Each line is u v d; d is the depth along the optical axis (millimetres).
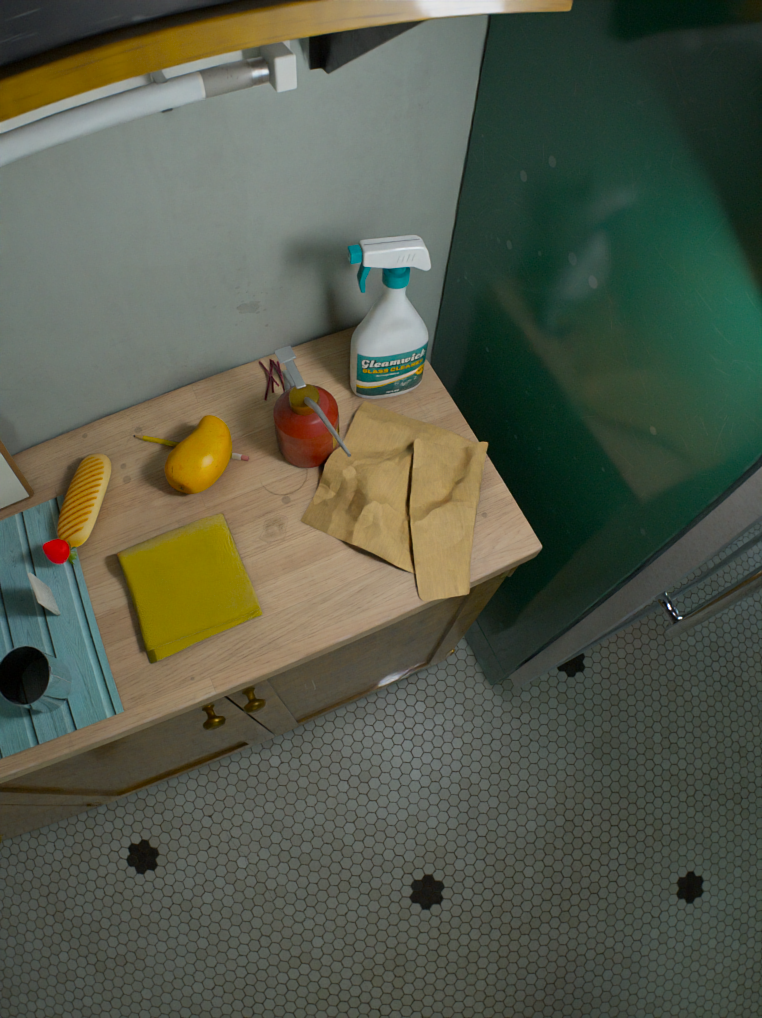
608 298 620
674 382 576
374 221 795
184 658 725
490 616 1369
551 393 803
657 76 426
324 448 809
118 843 1383
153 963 1254
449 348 1046
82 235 616
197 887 1349
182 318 795
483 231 793
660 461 643
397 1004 1237
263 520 808
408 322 773
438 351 1094
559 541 937
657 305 555
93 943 1263
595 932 1314
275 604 760
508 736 1542
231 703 888
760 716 1560
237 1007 1218
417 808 1457
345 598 766
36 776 836
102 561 775
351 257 664
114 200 599
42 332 700
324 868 1385
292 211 723
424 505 813
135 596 745
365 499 796
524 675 1310
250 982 1249
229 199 667
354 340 804
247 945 1291
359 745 1524
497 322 861
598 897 1355
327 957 1286
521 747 1529
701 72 385
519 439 938
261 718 1114
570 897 1357
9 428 806
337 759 1507
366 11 318
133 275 697
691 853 1397
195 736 1048
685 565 668
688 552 655
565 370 751
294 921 1324
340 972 1270
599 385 697
